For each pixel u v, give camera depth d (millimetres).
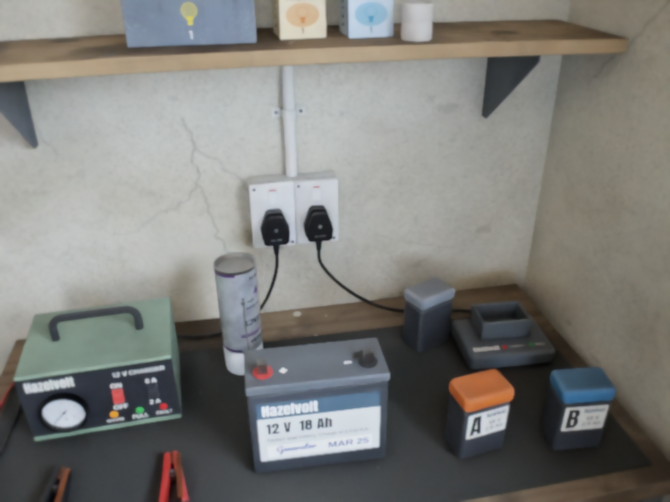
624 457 825
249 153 1003
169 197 1012
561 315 1114
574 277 1059
